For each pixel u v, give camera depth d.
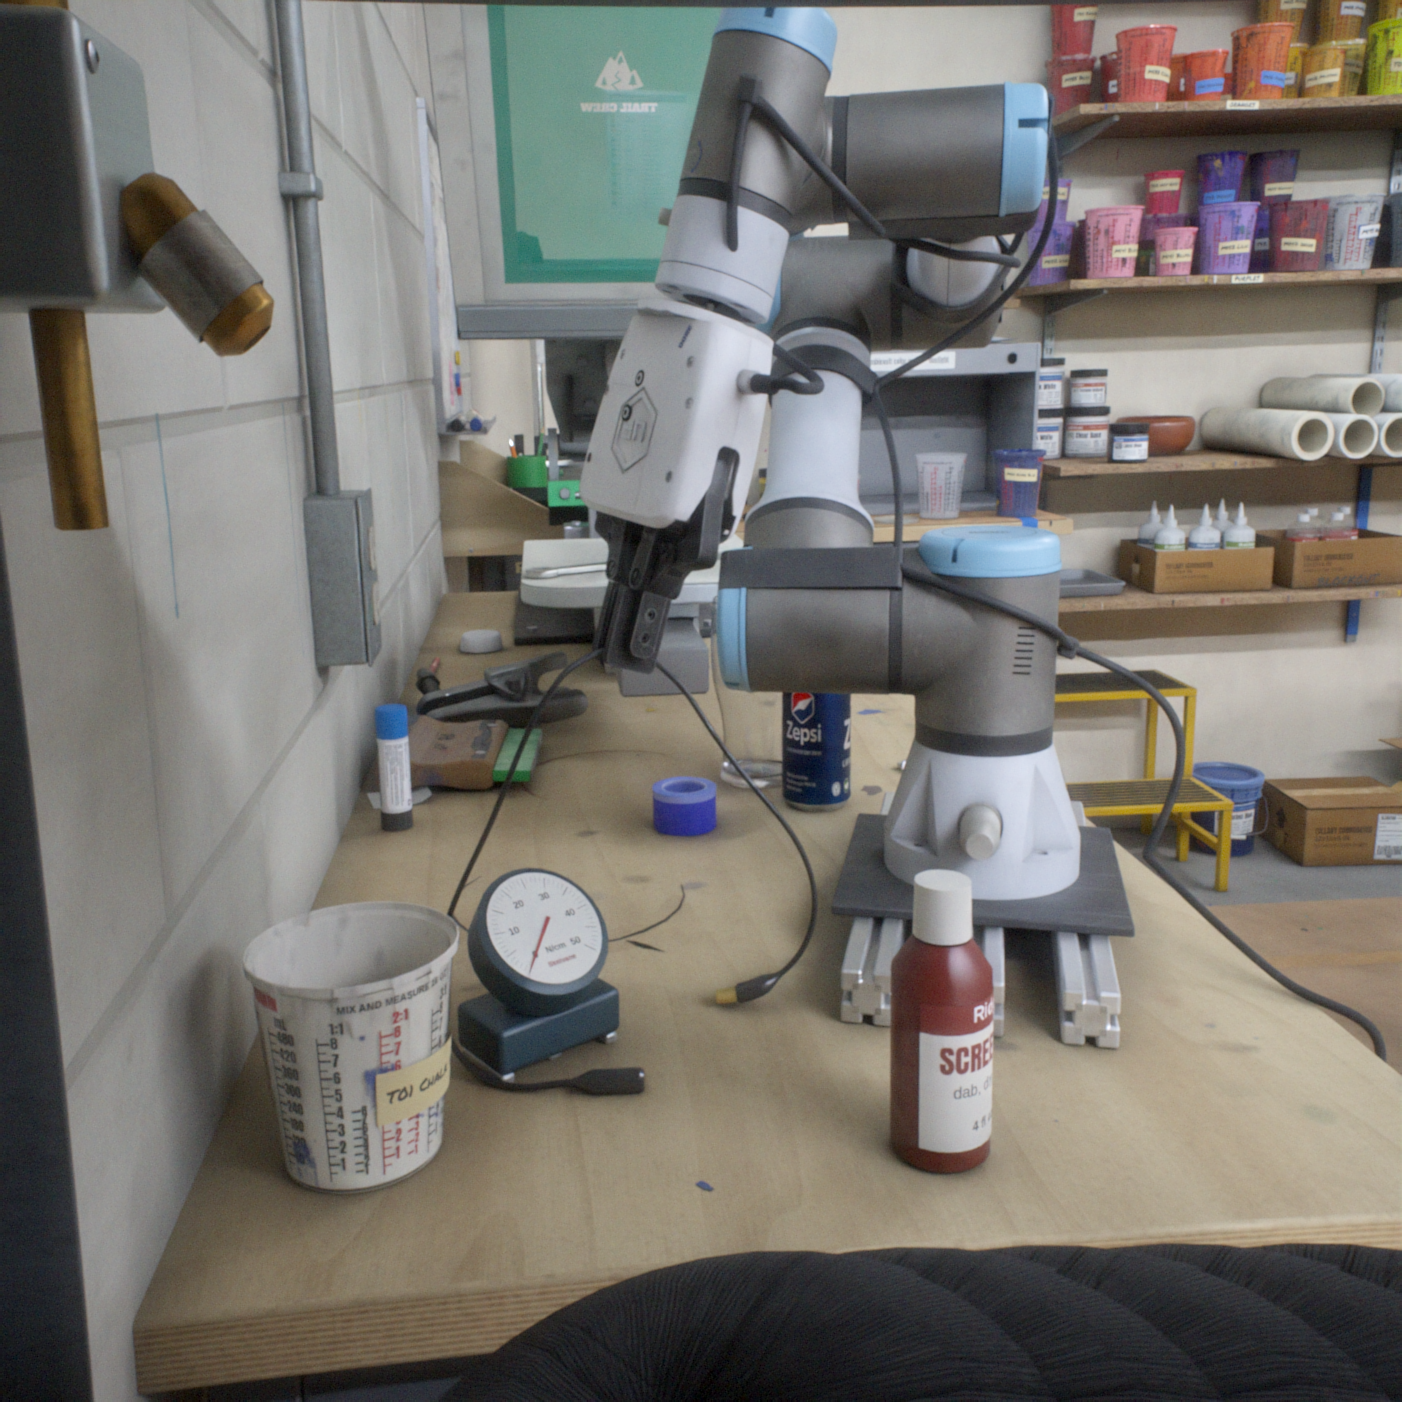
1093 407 3.605
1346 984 3.024
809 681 0.892
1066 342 3.707
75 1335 0.399
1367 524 3.904
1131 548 3.684
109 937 0.546
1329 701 3.998
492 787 1.245
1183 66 3.460
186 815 0.662
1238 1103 0.709
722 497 0.702
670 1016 0.804
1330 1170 0.653
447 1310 0.579
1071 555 3.827
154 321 0.644
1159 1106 0.706
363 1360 0.579
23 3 0.394
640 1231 0.611
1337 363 3.802
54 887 0.490
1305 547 3.549
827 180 0.698
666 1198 0.634
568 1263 0.591
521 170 1.577
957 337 0.947
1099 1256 0.275
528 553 1.493
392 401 1.644
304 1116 0.635
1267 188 3.554
